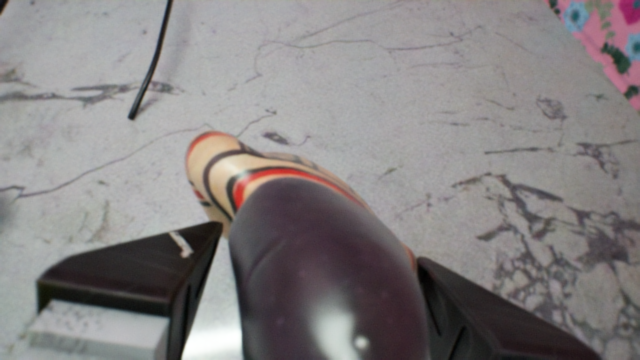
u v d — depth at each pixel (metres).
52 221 0.246
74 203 0.253
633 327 0.227
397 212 0.259
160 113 0.293
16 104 0.292
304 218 0.069
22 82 0.303
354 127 0.293
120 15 0.346
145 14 0.348
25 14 0.343
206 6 0.357
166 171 0.268
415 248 0.247
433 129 0.295
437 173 0.276
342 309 0.053
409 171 0.276
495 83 0.322
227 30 0.342
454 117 0.302
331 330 0.052
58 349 0.075
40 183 0.259
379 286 0.056
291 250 0.062
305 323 0.053
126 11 0.349
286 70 0.320
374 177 0.272
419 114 0.302
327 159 0.278
